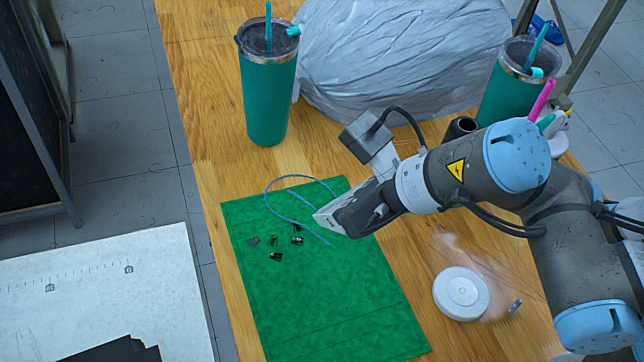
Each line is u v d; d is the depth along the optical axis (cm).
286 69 73.0
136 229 161.9
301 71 90.6
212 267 156.0
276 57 70.4
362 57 84.3
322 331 66.9
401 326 68.2
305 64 89.8
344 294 70.4
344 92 85.5
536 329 70.0
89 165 175.8
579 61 196.4
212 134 87.0
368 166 85.6
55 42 206.1
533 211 47.4
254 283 70.2
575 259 42.9
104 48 213.9
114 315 66.3
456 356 66.7
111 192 169.8
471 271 73.1
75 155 178.0
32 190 145.1
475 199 46.9
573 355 62.1
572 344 41.4
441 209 49.2
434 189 48.7
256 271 71.4
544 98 66.5
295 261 72.9
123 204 167.3
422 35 83.7
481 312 69.3
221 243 74.2
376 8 86.3
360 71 84.1
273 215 77.4
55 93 163.6
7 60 123.9
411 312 69.5
